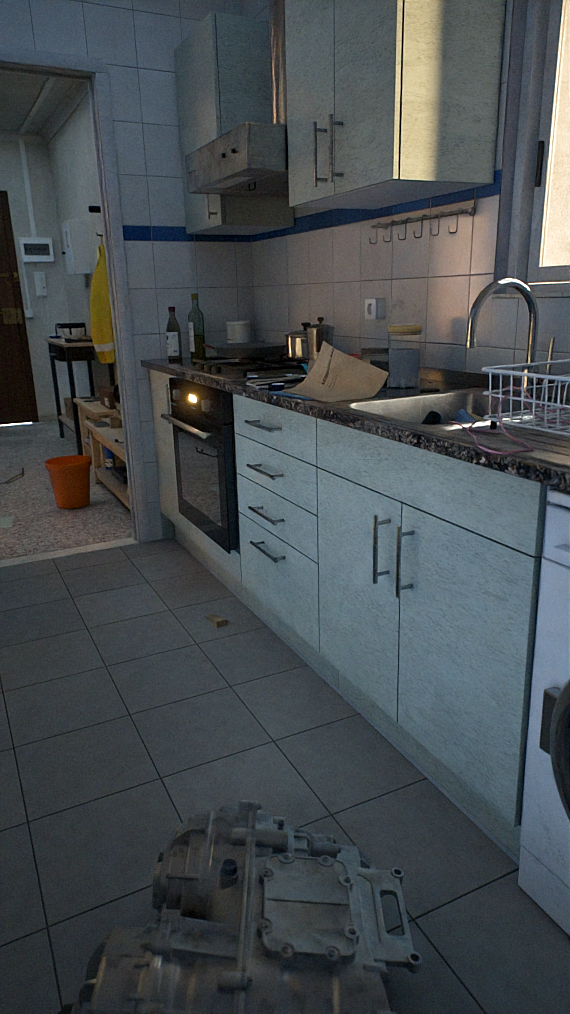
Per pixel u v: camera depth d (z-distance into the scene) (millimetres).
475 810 1620
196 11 3047
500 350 2018
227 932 1090
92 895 1464
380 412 1875
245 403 2312
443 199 2140
